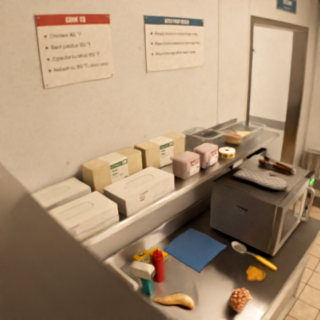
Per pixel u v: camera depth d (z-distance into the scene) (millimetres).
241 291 1109
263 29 3127
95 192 944
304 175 1529
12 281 284
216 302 1153
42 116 932
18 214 411
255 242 1427
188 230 1640
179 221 1643
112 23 1022
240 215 1447
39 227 380
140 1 1080
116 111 1158
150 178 1028
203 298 1178
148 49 1177
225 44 1577
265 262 1331
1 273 295
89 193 984
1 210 421
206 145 1271
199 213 1785
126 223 904
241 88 1834
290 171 1558
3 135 850
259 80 3402
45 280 288
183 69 1379
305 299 2090
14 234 364
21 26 790
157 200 1007
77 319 243
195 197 1775
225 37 1559
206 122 1642
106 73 1064
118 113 1168
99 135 1129
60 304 258
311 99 3001
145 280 1171
